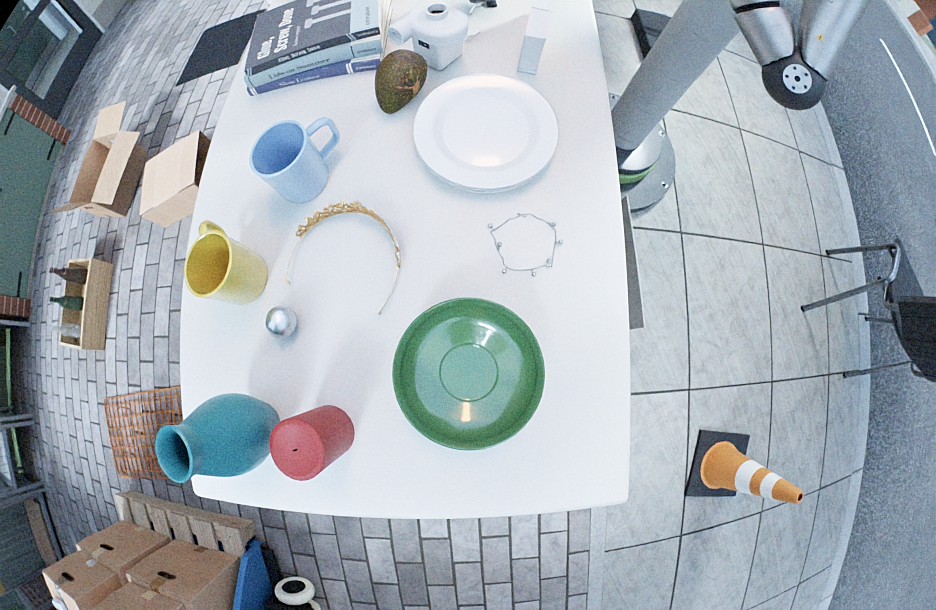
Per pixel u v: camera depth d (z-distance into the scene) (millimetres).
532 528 1197
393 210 452
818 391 1438
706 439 1296
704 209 1362
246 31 1060
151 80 948
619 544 1243
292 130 359
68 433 810
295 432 324
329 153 440
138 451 925
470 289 464
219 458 269
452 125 454
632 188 1259
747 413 1355
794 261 1440
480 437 426
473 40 481
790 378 1406
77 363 859
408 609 1108
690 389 1314
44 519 598
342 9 377
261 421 343
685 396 1308
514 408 444
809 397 1425
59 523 697
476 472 455
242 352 410
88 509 806
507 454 463
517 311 473
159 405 975
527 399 438
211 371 399
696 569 1296
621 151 1159
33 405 718
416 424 391
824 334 1458
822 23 237
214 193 406
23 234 583
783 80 319
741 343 1361
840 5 203
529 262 478
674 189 1345
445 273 460
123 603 398
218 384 401
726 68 1458
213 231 321
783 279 1420
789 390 1402
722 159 1398
